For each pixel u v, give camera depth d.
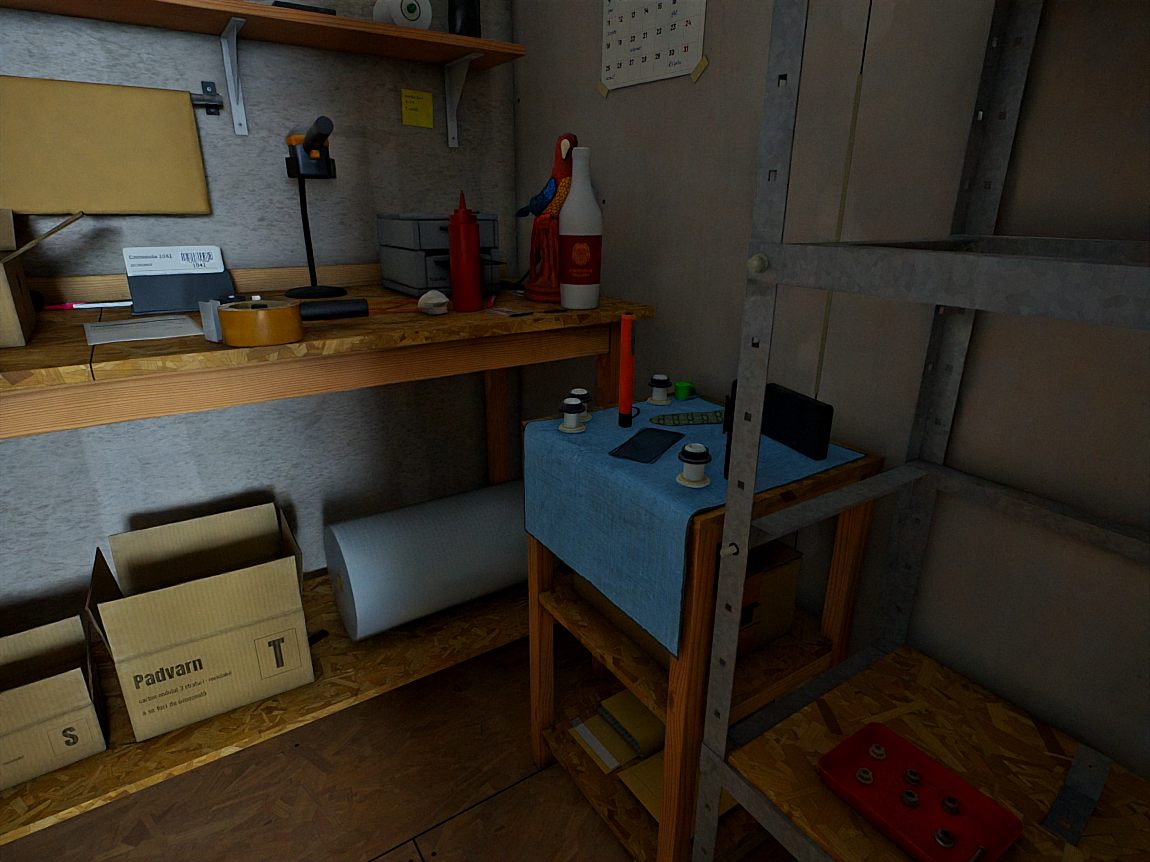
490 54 1.414
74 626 1.176
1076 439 0.747
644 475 0.859
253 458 1.536
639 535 0.840
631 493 0.840
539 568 1.145
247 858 1.121
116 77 1.206
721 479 0.854
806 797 0.709
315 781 1.271
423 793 1.247
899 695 0.858
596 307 1.221
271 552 1.395
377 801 1.230
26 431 0.800
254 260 1.419
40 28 1.132
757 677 0.957
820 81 0.932
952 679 0.888
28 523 1.326
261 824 1.183
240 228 1.386
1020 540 0.818
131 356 0.817
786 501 0.831
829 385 1.011
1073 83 0.691
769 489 0.826
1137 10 0.639
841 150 0.924
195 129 1.224
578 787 1.262
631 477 0.852
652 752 1.216
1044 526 0.776
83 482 1.359
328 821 1.189
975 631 0.887
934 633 0.939
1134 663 0.739
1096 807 0.700
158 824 1.182
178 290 1.147
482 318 1.107
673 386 1.322
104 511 1.396
